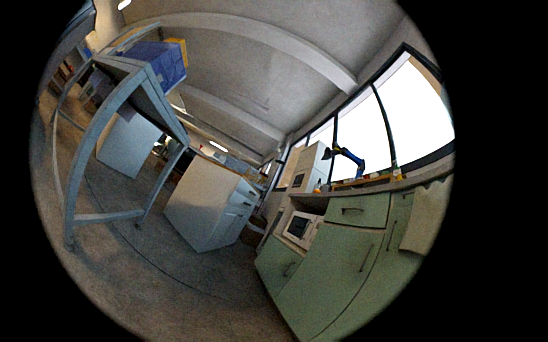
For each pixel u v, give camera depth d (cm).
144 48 29.0
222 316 18.5
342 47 110.7
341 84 143.7
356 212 33.8
